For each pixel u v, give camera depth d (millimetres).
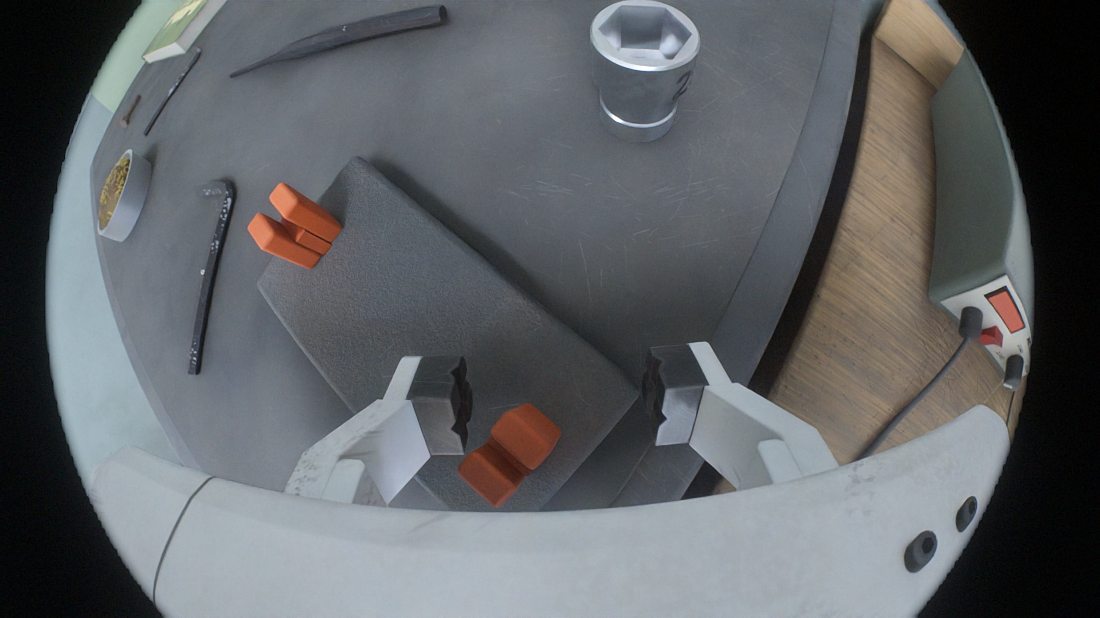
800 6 128
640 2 91
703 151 120
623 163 122
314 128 146
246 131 156
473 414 100
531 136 129
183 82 190
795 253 113
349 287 112
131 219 161
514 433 74
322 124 146
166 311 143
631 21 97
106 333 681
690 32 87
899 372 137
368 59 151
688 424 81
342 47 156
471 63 140
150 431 943
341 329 110
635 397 96
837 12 129
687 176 119
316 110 149
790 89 120
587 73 132
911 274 144
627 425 107
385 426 71
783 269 112
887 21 150
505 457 83
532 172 126
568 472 94
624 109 108
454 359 88
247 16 190
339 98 148
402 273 110
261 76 164
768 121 119
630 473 104
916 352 137
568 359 99
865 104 168
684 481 105
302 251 107
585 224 120
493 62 139
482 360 102
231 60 178
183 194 157
